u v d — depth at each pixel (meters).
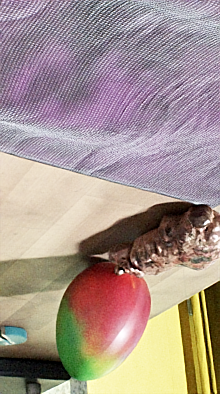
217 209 0.434
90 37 0.275
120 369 2.938
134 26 0.271
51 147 0.348
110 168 0.373
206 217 0.410
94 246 0.472
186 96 0.316
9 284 0.527
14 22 0.262
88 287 0.460
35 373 0.732
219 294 2.542
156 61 0.292
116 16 0.264
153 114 0.323
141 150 0.355
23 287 0.535
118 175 0.380
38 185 0.389
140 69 0.297
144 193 0.407
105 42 0.279
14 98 0.289
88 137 0.326
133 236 0.462
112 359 0.447
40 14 0.260
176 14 0.257
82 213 0.425
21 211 0.416
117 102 0.311
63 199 0.406
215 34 0.272
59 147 0.348
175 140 0.348
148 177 0.385
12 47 0.274
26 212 0.418
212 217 0.420
